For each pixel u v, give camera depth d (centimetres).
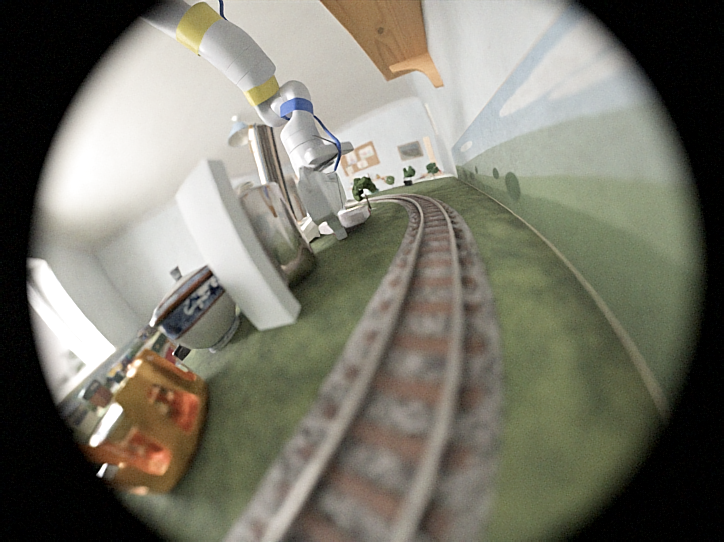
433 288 9.6
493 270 8.9
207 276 10.2
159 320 5.3
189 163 78.7
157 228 87.3
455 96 22.2
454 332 5.8
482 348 5.0
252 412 5.2
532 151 6.3
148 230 74.7
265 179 83.8
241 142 97.5
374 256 17.3
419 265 12.1
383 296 10.8
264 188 13.1
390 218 29.1
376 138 225.7
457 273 8.8
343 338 9.1
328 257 22.3
